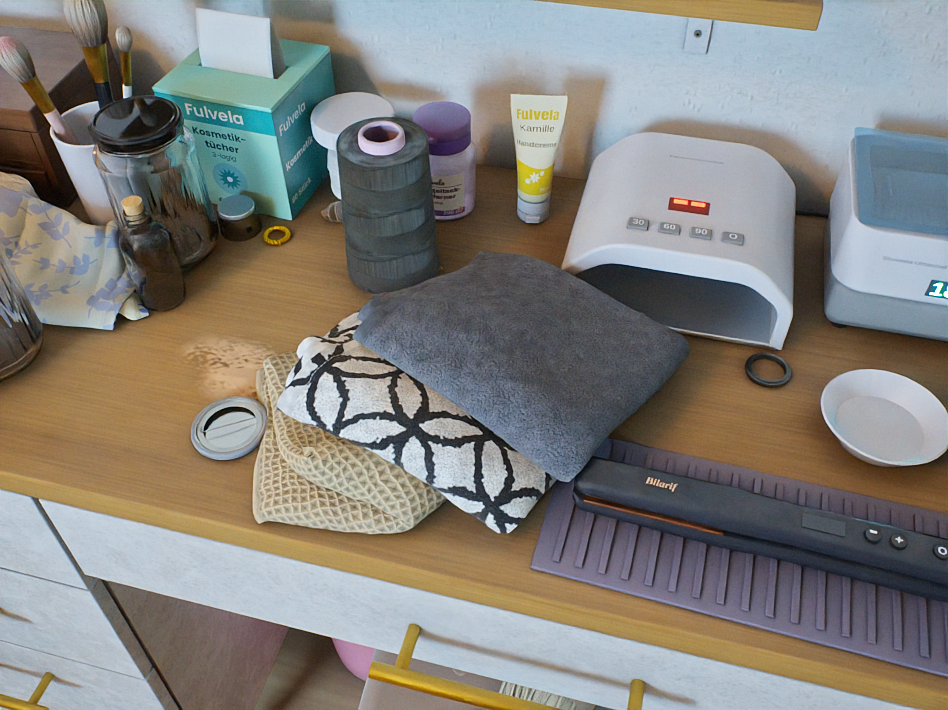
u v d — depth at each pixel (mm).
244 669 1123
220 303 757
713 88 792
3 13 937
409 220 703
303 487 603
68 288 753
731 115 805
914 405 659
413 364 596
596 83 817
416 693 831
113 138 686
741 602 555
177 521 616
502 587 569
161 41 910
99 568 713
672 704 620
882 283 676
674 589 561
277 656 1335
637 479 579
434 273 762
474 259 718
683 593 561
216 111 772
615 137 851
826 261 751
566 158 882
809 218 832
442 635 637
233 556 636
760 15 619
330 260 795
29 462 641
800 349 713
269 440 640
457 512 608
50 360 712
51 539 698
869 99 762
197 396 684
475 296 645
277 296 763
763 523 555
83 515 653
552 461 577
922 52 724
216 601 699
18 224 769
